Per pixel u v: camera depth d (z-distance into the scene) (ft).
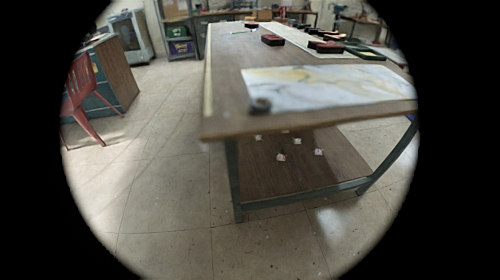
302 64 2.127
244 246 2.679
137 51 9.434
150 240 2.730
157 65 10.126
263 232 2.850
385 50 6.832
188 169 3.977
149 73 9.109
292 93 1.509
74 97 3.710
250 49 2.732
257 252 2.595
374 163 3.857
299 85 1.631
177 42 10.218
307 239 2.702
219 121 1.235
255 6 9.955
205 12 8.523
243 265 2.446
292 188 2.789
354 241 2.560
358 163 3.102
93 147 4.616
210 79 1.826
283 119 1.229
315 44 2.571
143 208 3.211
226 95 1.537
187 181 3.721
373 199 3.138
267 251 2.600
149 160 4.214
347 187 2.766
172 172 3.917
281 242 2.699
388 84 1.672
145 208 3.213
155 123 5.435
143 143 4.711
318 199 3.274
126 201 3.316
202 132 1.145
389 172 3.602
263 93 1.524
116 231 2.795
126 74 6.250
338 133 3.799
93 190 3.473
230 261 2.498
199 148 4.502
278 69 1.972
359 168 3.010
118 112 5.592
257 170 3.101
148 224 2.960
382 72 1.952
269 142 3.654
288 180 2.913
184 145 4.607
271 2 10.230
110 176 3.811
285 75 1.829
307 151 3.416
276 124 1.187
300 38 3.334
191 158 4.240
